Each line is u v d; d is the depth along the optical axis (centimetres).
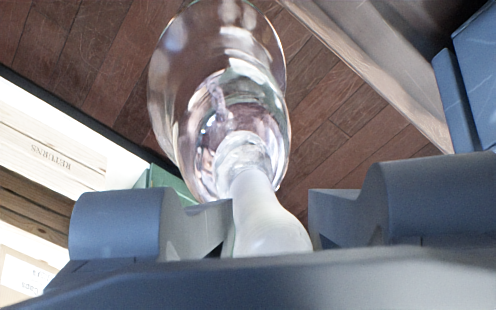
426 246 7.3
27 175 148.8
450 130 35.3
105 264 8.7
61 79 158.9
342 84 154.4
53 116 156.7
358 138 171.5
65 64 154.3
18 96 151.2
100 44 148.1
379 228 8.5
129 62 152.4
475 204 7.5
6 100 152.7
